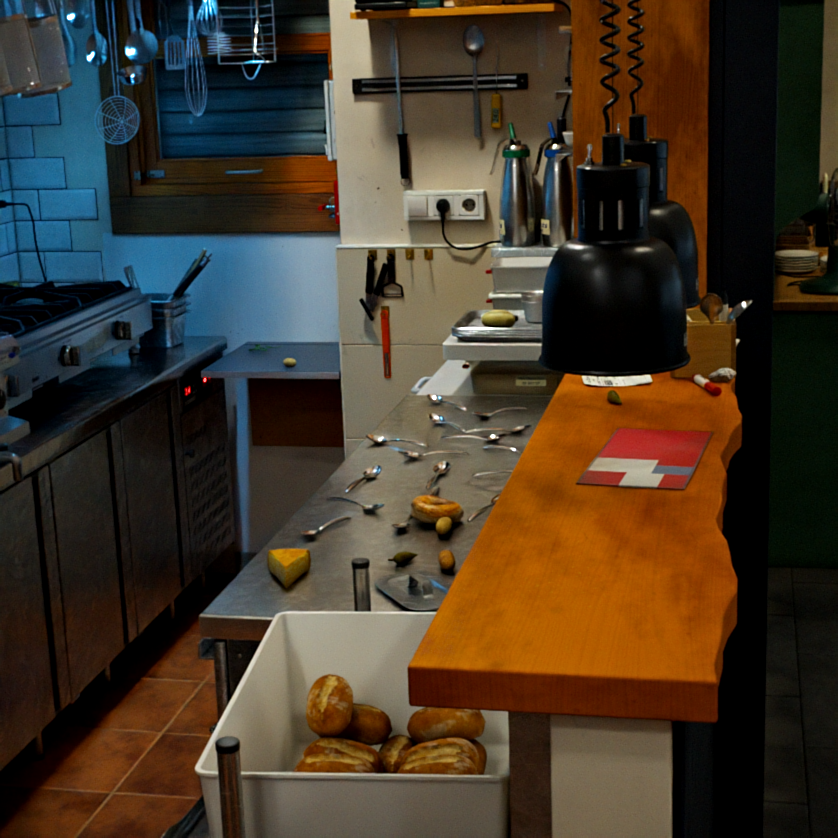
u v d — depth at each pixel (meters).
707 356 2.720
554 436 2.367
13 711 3.557
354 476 3.098
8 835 3.550
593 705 1.491
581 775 1.533
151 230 4.991
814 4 4.670
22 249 5.114
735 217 3.003
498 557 1.827
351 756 1.986
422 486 3.012
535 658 1.527
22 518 3.585
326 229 4.869
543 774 1.539
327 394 5.006
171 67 4.529
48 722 3.737
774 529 5.092
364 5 4.081
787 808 3.542
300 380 5.014
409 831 1.727
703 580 1.726
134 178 4.971
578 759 1.530
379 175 4.403
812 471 5.019
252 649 2.382
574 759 1.530
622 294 1.959
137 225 4.997
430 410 3.626
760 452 3.106
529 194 4.216
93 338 4.257
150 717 4.146
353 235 4.462
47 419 3.891
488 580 1.751
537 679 1.496
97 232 5.051
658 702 1.476
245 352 4.856
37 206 5.066
